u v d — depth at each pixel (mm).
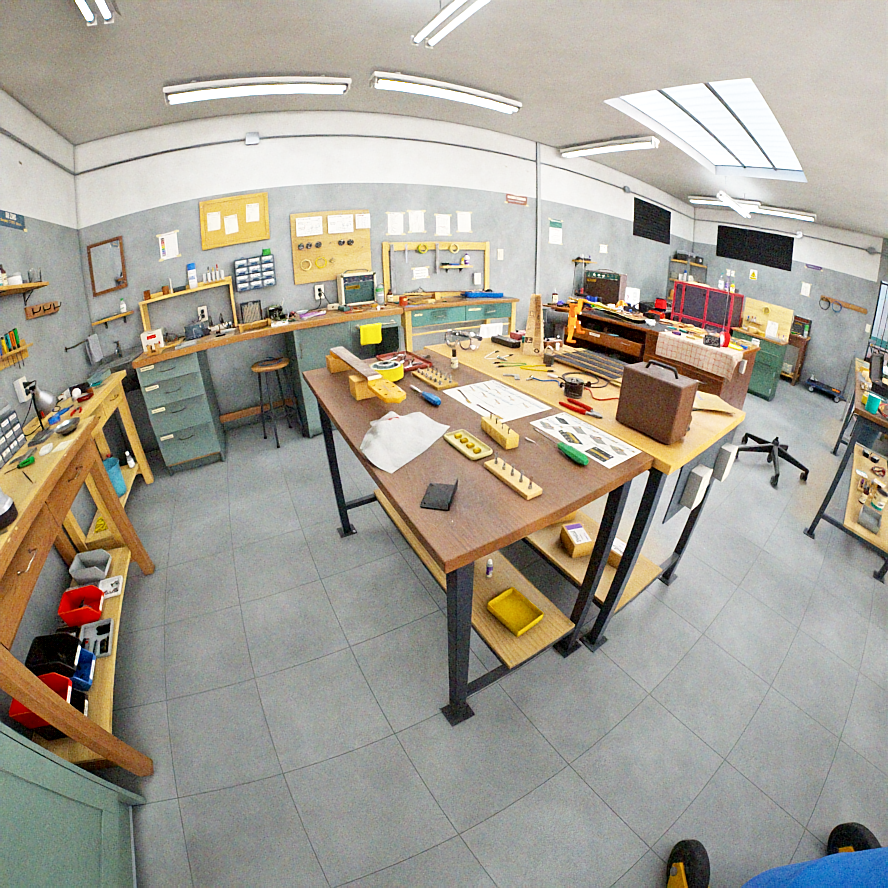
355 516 1974
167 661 1051
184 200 2013
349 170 2578
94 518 1521
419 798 746
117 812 413
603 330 3874
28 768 268
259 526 1868
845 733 564
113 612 1021
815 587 1202
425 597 1490
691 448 867
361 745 900
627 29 998
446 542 610
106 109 1095
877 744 468
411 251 3185
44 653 653
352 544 1778
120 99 1073
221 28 859
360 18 1049
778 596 1231
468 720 994
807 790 472
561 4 911
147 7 551
